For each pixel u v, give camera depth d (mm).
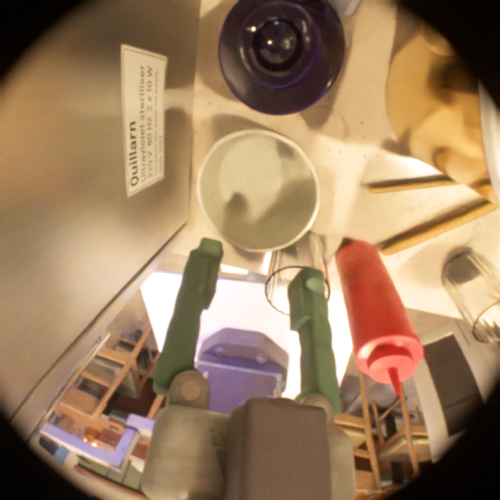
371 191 267
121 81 147
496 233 270
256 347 542
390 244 305
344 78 237
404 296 341
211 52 249
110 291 191
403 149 256
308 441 77
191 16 204
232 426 88
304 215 260
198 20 219
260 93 188
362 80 234
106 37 122
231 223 289
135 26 141
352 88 240
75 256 146
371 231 308
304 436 78
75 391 1268
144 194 210
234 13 165
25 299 114
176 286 565
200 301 143
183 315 134
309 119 263
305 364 144
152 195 224
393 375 178
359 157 270
